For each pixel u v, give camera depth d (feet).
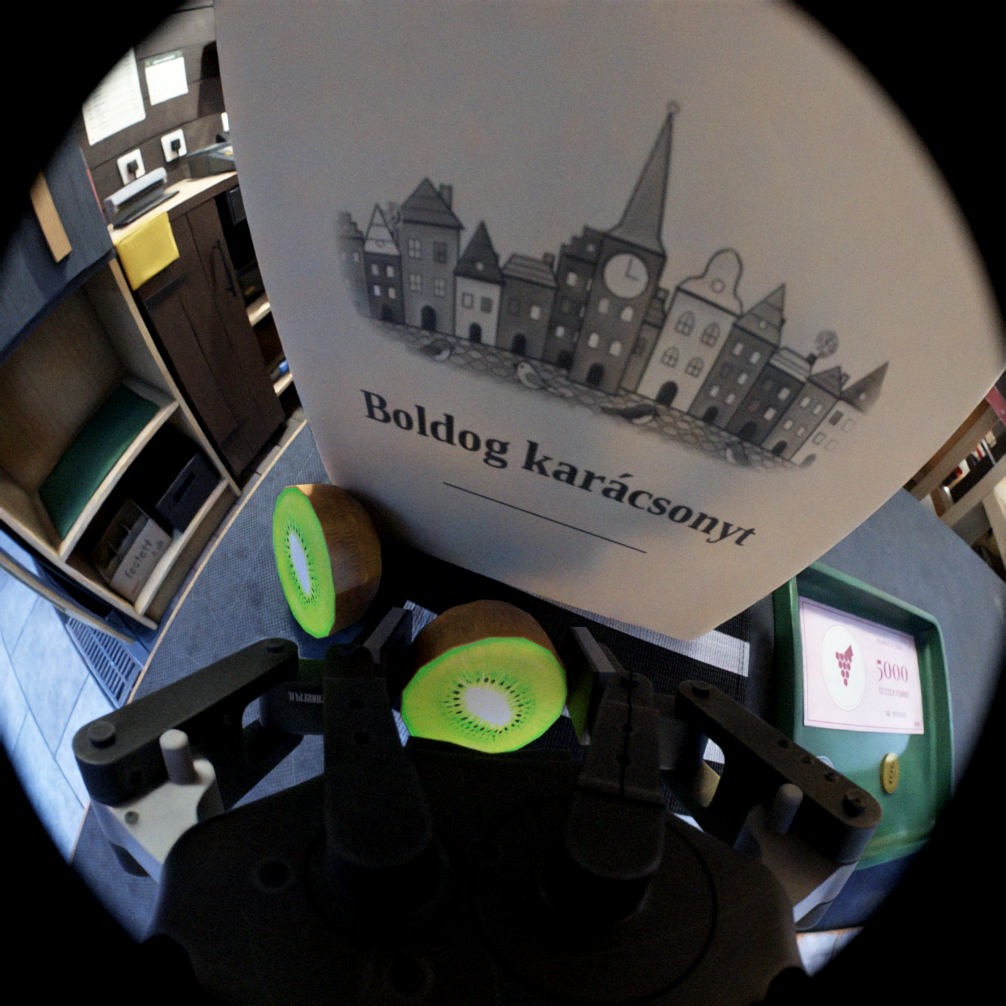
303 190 0.193
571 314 0.217
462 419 0.320
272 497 0.586
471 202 0.181
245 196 0.198
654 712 0.200
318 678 0.255
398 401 0.328
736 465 0.253
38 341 1.590
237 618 0.470
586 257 0.187
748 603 0.380
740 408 0.218
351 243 0.219
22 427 1.633
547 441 0.307
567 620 0.515
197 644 0.437
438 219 0.194
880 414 0.166
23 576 1.284
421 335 0.265
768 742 0.175
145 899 0.207
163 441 3.482
